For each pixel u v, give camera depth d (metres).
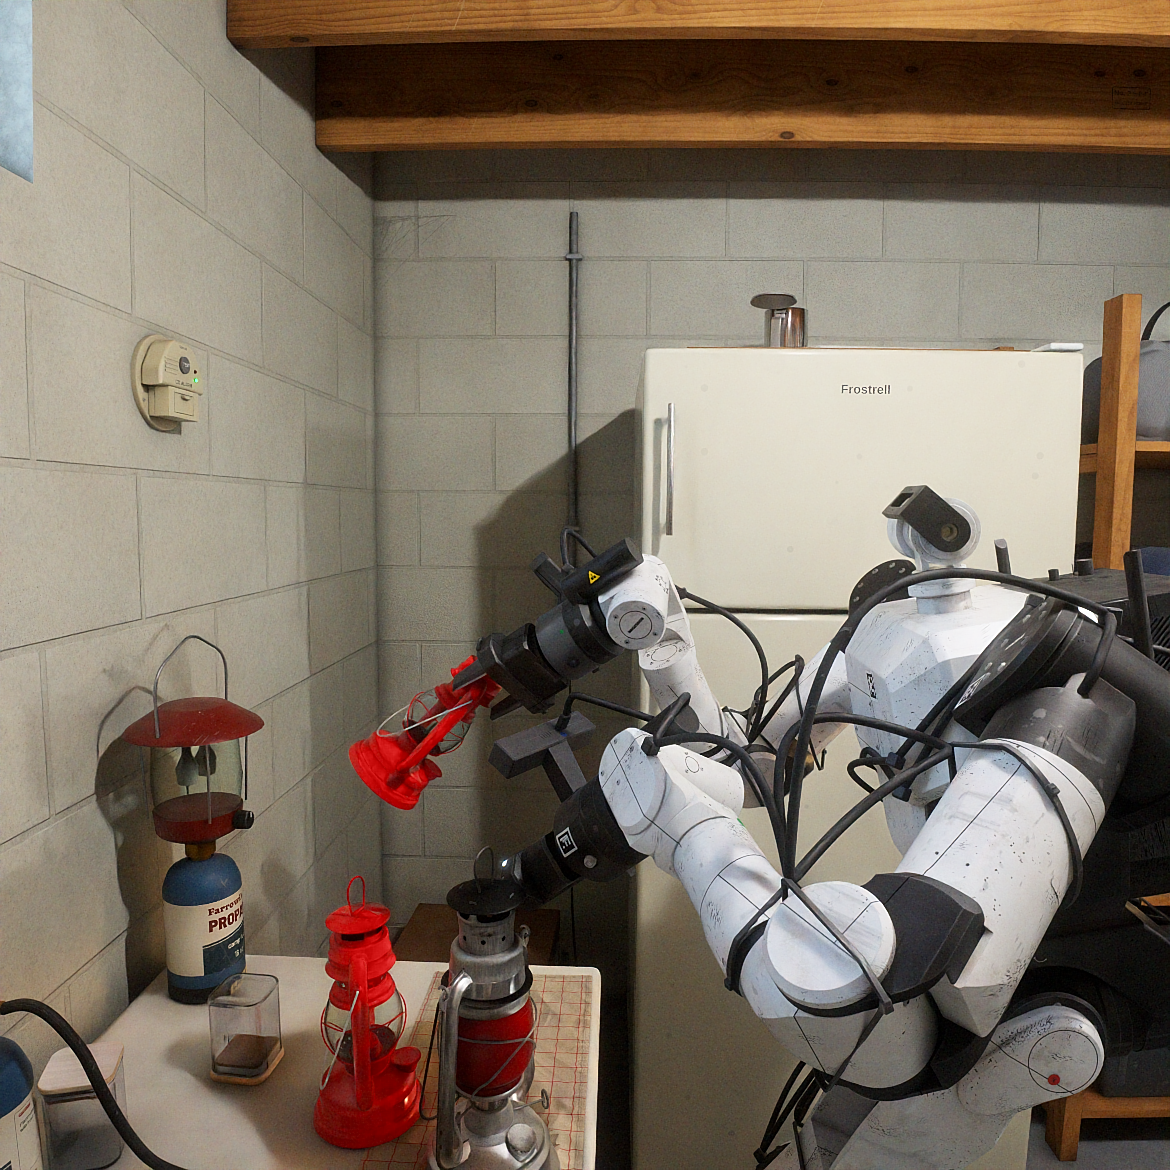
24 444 0.864
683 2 1.260
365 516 2.092
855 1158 0.806
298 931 1.654
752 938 0.523
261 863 1.478
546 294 2.121
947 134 1.647
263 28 1.286
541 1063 0.920
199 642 1.251
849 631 0.519
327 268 1.785
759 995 0.495
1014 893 0.466
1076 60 1.624
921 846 0.509
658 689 0.955
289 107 1.554
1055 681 0.552
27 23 0.850
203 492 1.259
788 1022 0.472
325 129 1.689
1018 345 2.089
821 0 1.253
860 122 1.651
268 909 1.508
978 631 0.693
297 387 1.629
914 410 1.384
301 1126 0.817
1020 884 0.469
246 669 1.416
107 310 1.005
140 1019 0.986
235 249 1.348
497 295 2.125
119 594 1.043
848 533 1.406
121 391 1.040
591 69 1.660
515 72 1.666
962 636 0.693
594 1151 0.803
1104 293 2.070
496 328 2.133
